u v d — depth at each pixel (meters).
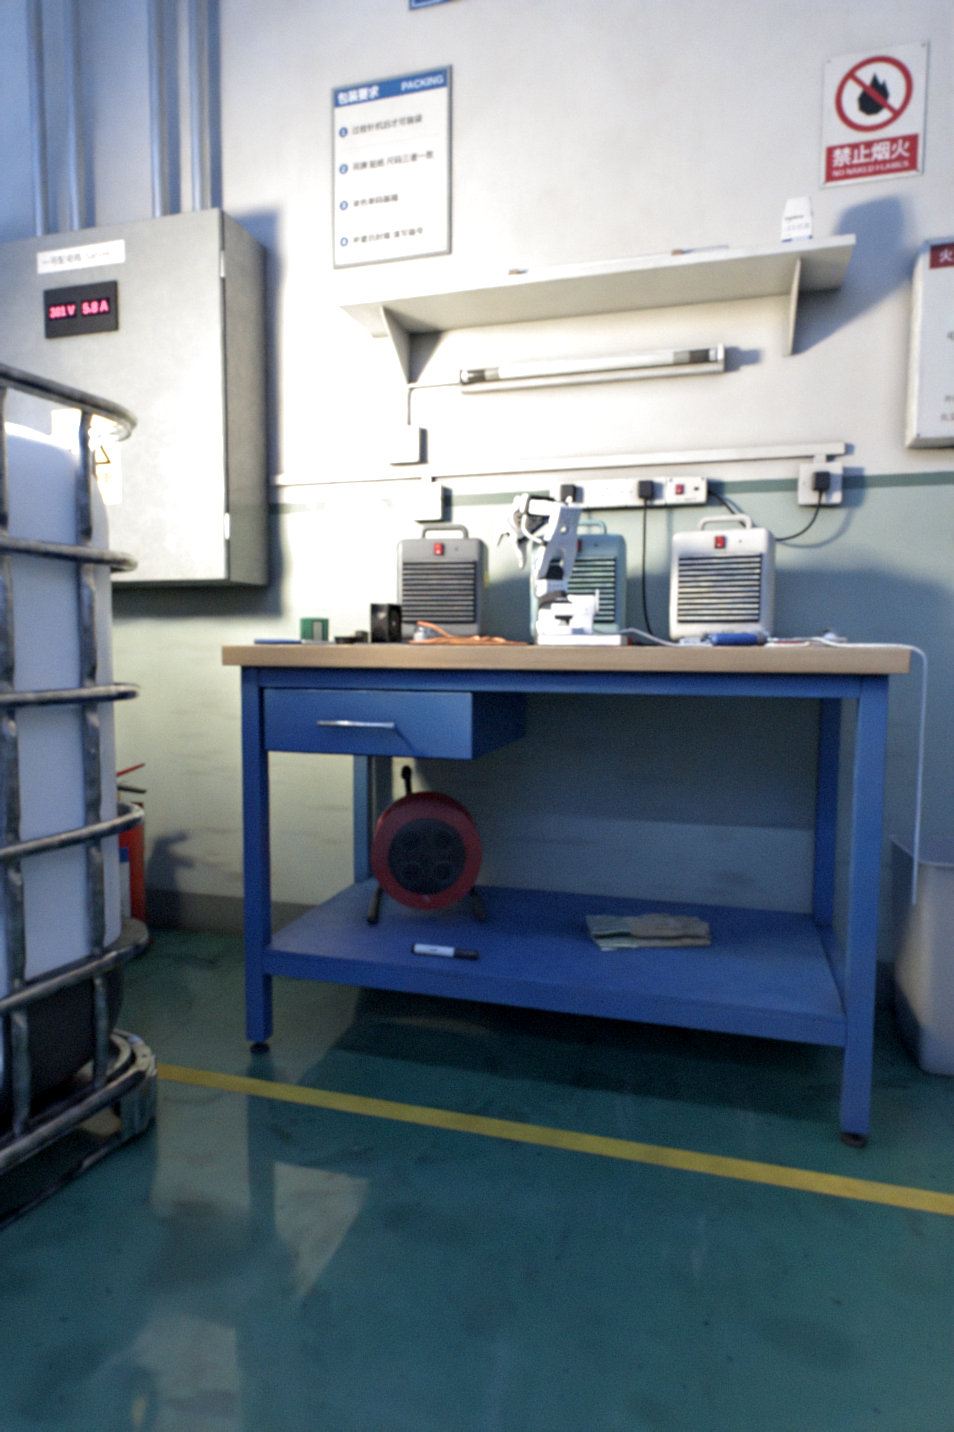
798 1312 1.056
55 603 1.260
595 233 2.001
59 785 1.279
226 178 2.257
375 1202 1.261
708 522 1.810
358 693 1.597
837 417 1.885
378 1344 1.005
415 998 1.994
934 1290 1.094
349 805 2.294
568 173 2.008
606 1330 1.027
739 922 1.870
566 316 2.024
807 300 1.885
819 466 1.870
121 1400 0.929
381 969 1.624
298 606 2.292
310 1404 0.925
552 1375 0.963
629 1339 1.014
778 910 2.000
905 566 1.870
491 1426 0.900
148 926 2.496
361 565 2.231
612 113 1.970
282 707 1.644
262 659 1.618
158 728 2.446
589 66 1.977
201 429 2.088
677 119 1.932
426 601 1.896
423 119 2.089
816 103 1.850
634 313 1.990
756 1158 1.375
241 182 2.245
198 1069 1.655
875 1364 0.980
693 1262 1.141
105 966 1.326
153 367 2.113
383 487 2.198
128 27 2.304
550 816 2.139
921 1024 1.651
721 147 1.910
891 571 1.878
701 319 1.950
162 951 2.292
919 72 1.789
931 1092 1.582
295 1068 1.661
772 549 1.720
